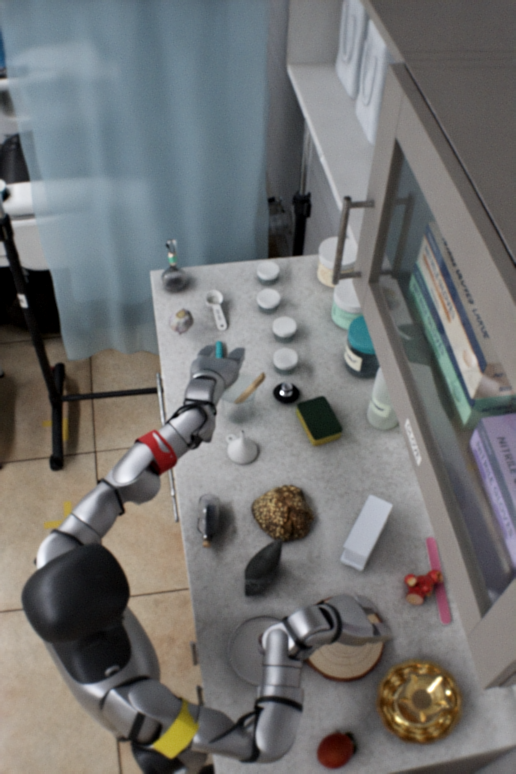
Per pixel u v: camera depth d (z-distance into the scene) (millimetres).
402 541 1455
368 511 1409
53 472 2547
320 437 1554
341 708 1263
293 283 1851
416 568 1422
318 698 1273
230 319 1777
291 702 1082
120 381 2781
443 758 1213
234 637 1323
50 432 2641
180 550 2396
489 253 651
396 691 1268
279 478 1531
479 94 801
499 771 1406
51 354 2846
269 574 1338
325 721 1249
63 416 2682
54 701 2095
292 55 1437
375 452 1574
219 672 1295
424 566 1425
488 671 750
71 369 2807
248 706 1261
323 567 1420
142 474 1231
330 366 1703
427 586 1365
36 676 2136
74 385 2764
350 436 1595
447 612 1366
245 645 1321
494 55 856
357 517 1484
